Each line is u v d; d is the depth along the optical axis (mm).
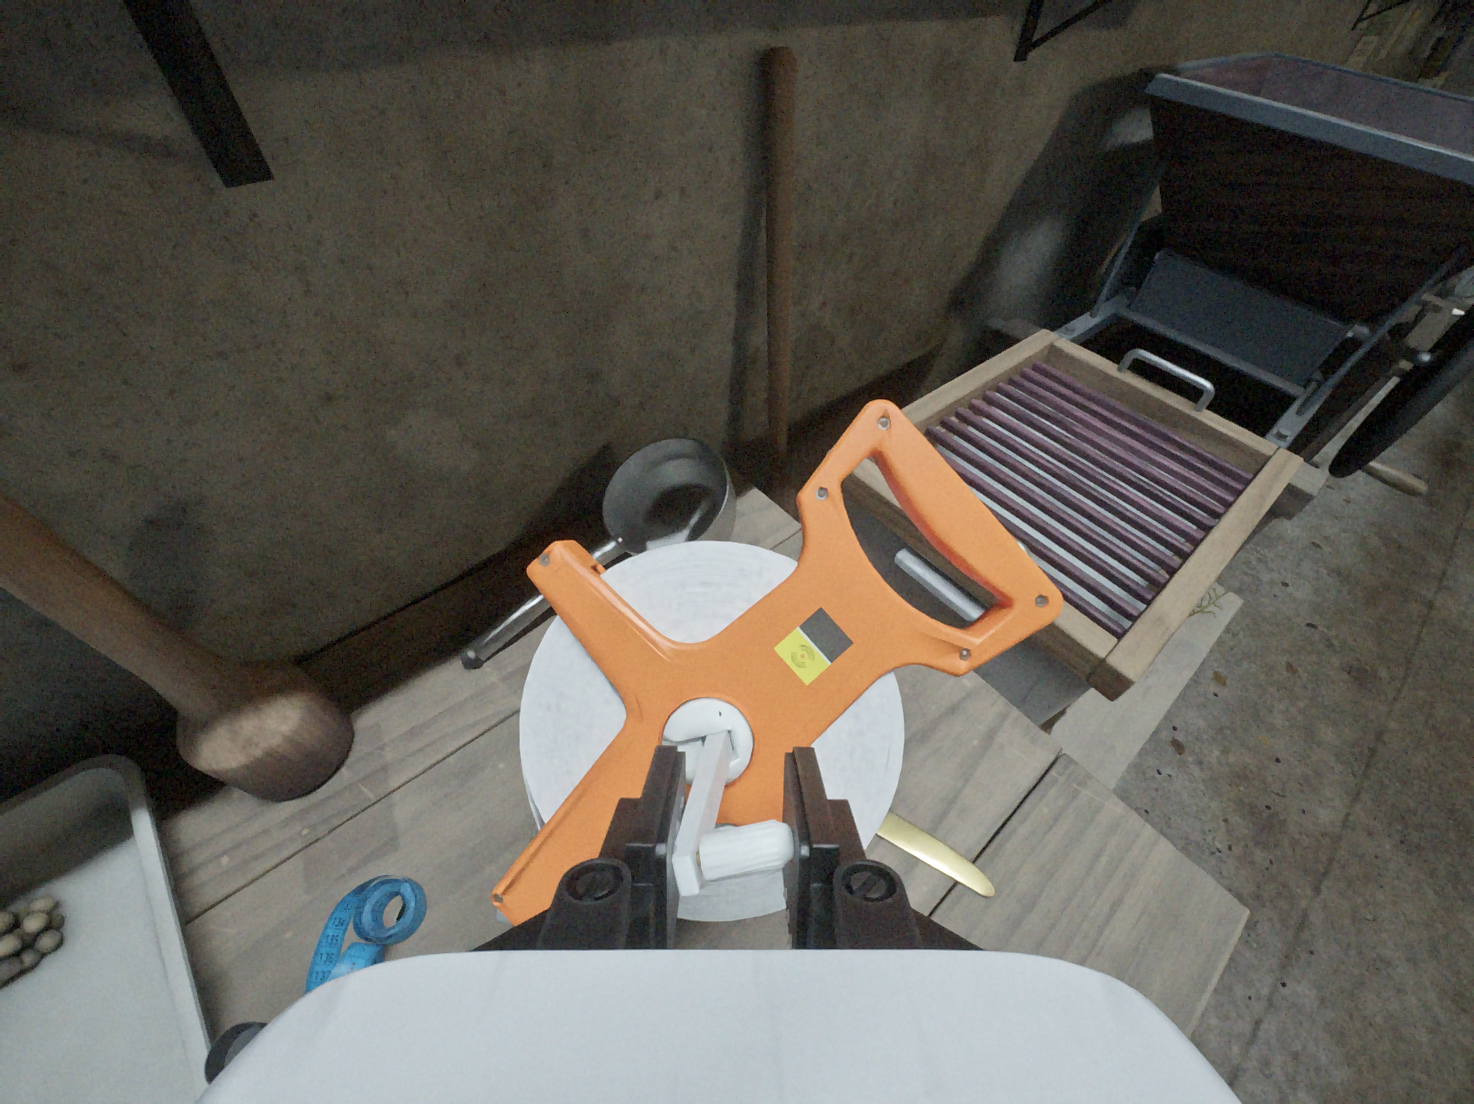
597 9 360
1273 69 951
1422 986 1046
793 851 114
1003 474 663
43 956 349
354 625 523
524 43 346
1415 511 1927
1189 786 1278
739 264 565
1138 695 742
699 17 402
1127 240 865
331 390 394
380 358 403
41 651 368
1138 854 430
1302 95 931
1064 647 518
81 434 319
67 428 313
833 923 95
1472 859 1199
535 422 521
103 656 396
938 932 93
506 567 570
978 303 944
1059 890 412
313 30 284
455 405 461
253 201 309
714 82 438
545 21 346
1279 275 825
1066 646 516
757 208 538
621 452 616
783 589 185
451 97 339
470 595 547
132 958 352
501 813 426
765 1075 51
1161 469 701
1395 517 1901
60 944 353
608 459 610
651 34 389
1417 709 1431
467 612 535
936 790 453
